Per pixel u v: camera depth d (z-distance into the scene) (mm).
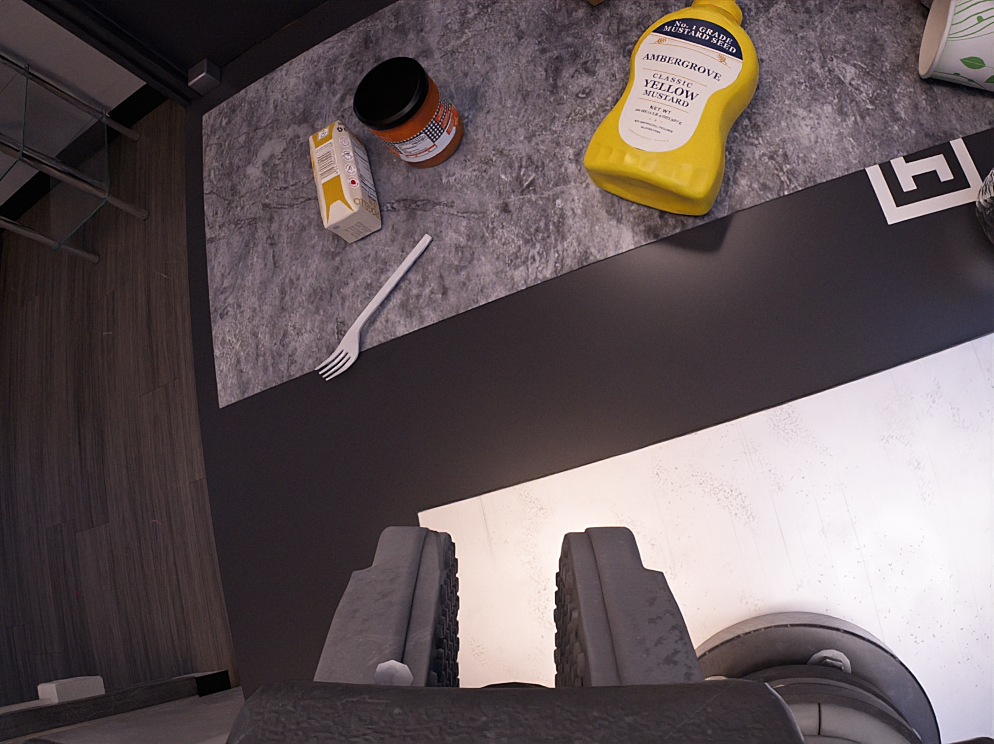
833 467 382
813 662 324
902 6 426
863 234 416
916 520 357
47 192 2088
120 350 1736
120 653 1551
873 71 428
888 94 422
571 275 488
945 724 325
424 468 502
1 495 1886
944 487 354
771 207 443
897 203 410
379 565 90
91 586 1632
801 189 436
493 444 486
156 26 602
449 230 531
